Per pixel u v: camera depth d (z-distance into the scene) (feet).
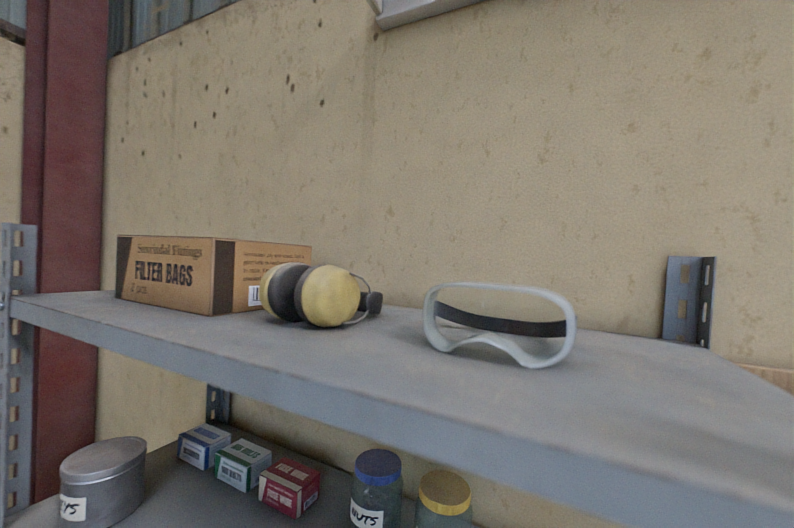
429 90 2.091
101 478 1.732
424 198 2.104
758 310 1.413
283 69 2.653
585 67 1.705
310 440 2.517
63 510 1.719
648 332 1.584
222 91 2.988
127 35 4.408
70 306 1.543
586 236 1.701
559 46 1.760
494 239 1.908
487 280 1.925
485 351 1.139
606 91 1.664
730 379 0.973
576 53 1.724
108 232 3.903
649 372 0.999
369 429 0.726
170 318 1.399
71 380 3.774
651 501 0.501
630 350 1.265
